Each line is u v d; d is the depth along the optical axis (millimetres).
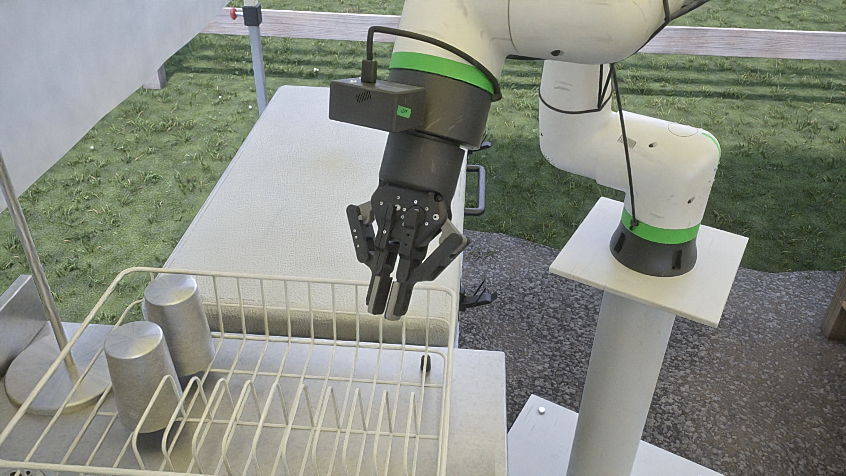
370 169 1469
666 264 1246
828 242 2766
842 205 3001
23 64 1022
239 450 809
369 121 562
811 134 3571
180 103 3732
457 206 1359
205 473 782
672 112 3767
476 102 631
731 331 2315
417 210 655
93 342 934
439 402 874
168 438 821
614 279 1247
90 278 2482
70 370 892
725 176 3192
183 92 3834
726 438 1948
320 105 1733
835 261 2661
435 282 1156
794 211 2953
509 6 589
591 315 2366
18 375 883
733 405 2049
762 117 3733
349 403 870
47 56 1082
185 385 890
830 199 3040
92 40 1210
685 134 1165
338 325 1097
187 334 844
